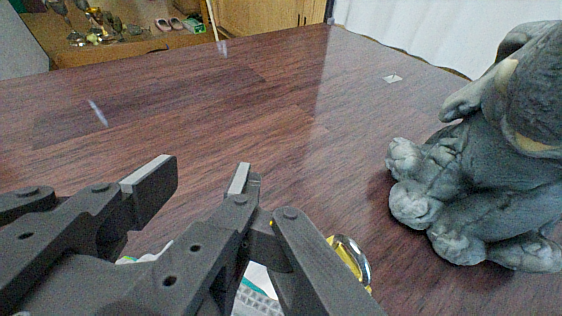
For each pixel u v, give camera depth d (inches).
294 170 11.97
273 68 20.20
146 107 15.17
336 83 18.87
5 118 13.66
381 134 14.46
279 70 19.99
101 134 13.12
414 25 23.36
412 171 9.88
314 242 2.59
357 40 26.39
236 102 16.14
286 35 26.32
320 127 14.64
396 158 10.35
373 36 27.13
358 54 23.47
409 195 9.52
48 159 11.63
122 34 78.76
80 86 16.54
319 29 28.47
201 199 10.45
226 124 14.35
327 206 10.54
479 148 7.76
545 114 4.51
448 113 8.83
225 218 2.82
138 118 14.32
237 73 19.19
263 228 3.02
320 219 10.05
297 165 12.23
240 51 22.44
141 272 2.02
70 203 2.75
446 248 8.49
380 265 8.81
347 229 9.78
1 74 33.97
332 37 26.66
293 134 14.01
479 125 7.86
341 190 11.22
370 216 10.29
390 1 23.93
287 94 17.25
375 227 9.92
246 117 14.97
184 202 10.29
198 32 83.08
